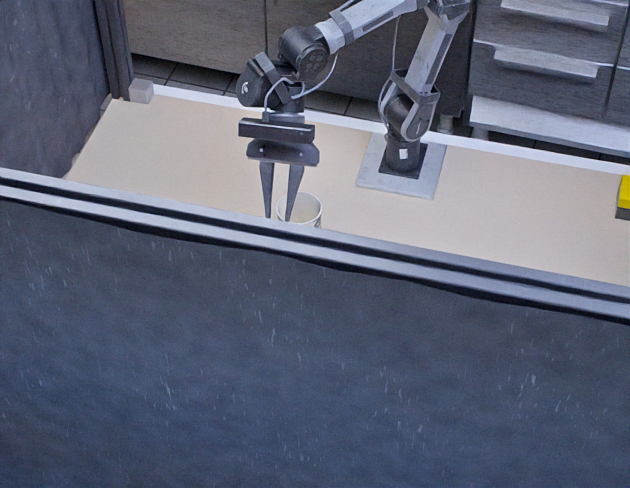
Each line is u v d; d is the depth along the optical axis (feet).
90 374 4.507
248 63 6.144
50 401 4.765
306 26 10.889
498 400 3.920
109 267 3.946
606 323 3.505
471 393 3.920
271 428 4.470
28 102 6.666
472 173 7.331
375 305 3.730
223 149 7.489
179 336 4.124
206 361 4.206
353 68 11.090
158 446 4.744
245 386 4.286
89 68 7.377
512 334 3.644
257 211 7.114
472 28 10.498
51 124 6.997
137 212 3.810
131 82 7.778
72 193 3.886
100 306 4.136
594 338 3.571
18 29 6.383
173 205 3.831
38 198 3.856
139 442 4.778
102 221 3.823
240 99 6.219
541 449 4.084
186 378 4.314
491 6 10.144
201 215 3.802
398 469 4.426
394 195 7.202
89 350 4.378
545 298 3.558
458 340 3.731
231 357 4.159
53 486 5.356
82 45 7.197
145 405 4.540
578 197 7.184
